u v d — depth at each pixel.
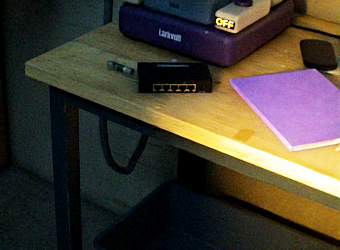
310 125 1.047
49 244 2.019
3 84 2.227
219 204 1.677
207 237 1.740
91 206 2.192
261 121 1.075
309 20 1.473
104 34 1.344
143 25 1.275
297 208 1.746
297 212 1.751
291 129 1.034
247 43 1.233
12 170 2.342
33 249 1.994
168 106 1.101
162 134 1.141
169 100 1.119
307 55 1.264
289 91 1.144
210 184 1.884
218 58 1.209
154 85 1.147
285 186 1.039
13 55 2.138
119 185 2.101
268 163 1.000
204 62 1.254
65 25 1.951
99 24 1.874
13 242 2.016
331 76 1.232
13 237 2.036
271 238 1.624
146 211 1.673
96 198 2.191
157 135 1.148
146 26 1.271
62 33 1.971
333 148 1.015
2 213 2.133
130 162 1.783
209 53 1.215
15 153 2.345
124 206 2.129
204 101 1.122
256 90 1.142
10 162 2.384
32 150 2.282
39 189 2.256
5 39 2.129
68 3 1.909
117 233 1.584
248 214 1.637
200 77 1.144
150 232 1.721
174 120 1.070
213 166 1.851
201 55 1.229
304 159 0.985
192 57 1.270
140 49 1.289
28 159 2.316
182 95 1.137
